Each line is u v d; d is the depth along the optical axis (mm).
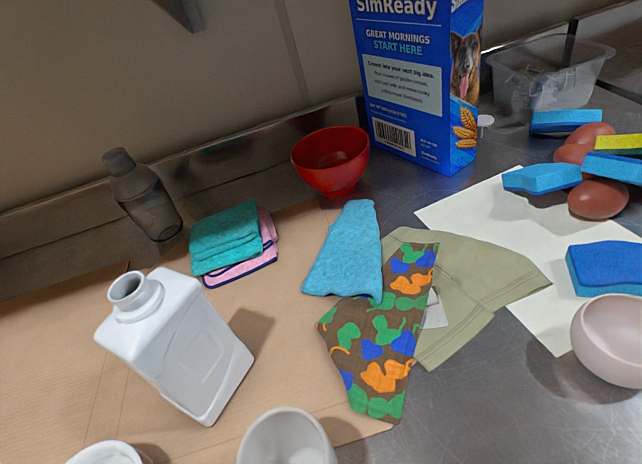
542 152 660
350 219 643
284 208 727
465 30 526
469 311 470
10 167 777
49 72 684
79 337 613
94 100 729
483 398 399
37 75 683
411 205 646
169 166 804
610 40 828
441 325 468
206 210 796
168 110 769
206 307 403
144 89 735
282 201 750
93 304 664
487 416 386
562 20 819
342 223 642
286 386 461
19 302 723
